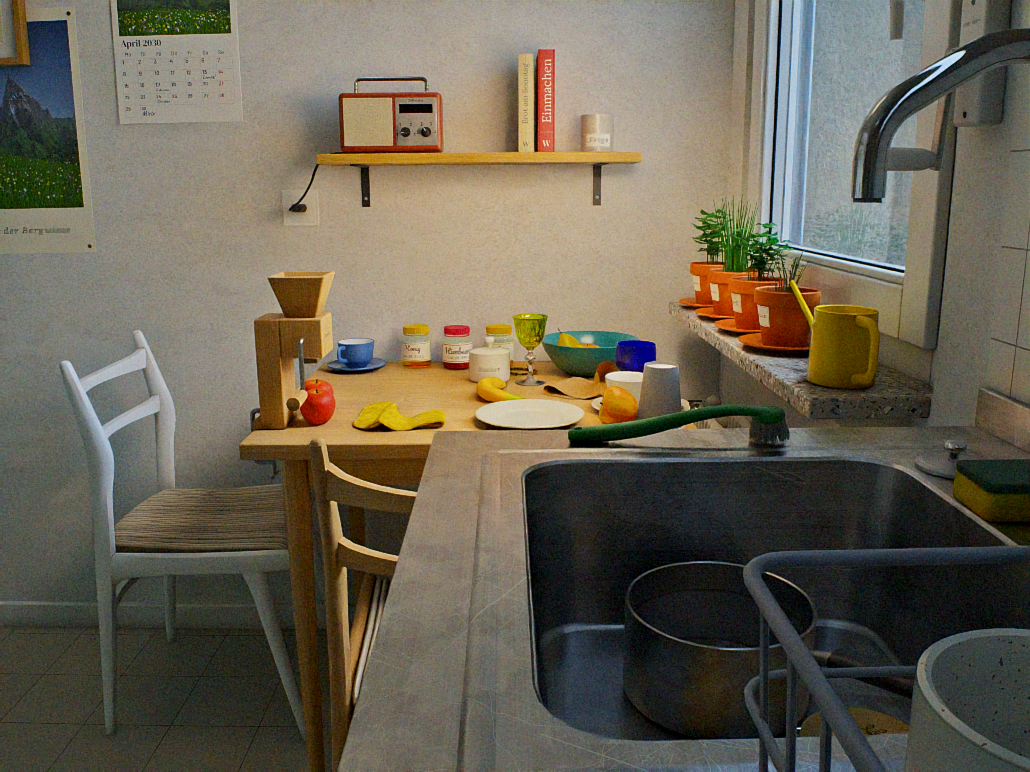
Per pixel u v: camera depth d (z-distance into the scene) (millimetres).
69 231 2059
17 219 2052
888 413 1067
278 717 1892
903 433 908
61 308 2102
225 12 1951
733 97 1987
